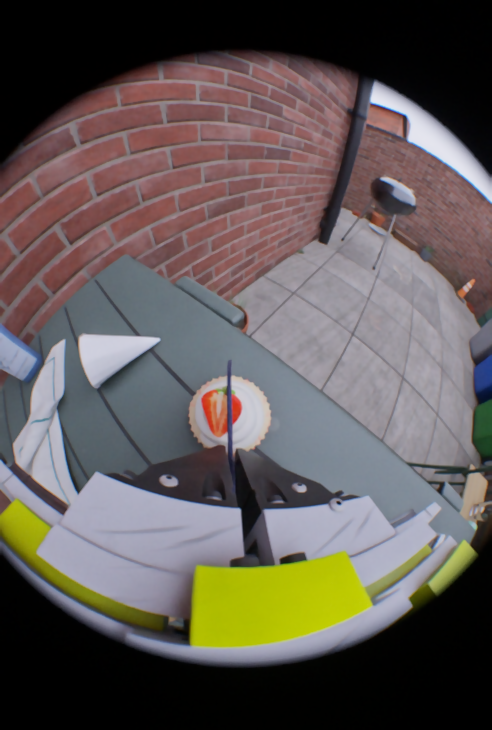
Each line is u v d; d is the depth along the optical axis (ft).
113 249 1.163
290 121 0.982
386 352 2.989
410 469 0.461
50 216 0.510
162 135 0.610
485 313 3.370
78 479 0.428
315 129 1.236
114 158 0.551
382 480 0.458
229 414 0.325
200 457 0.244
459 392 2.519
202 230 1.801
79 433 0.515
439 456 1.924
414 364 2.881
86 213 0.738
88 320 0.766
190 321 0.751
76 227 0.750
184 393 0.615
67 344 0.699
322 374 2.773
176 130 0.629
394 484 0.441
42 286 0.781
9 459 0.349
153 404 0.593
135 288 0.856
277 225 2.849
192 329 0.733
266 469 0.239
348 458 0.512
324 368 2.820
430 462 1.915
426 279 4.733
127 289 0.856
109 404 0.581
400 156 2.581
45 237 0.583
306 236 4.150
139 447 0.522
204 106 0.494
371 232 6.003
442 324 3.565
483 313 3.550
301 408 0.598
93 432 0.526
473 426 2.006
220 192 1.534
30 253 0.543
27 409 0.516
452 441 2.000
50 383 0.588
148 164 0.784
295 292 3.572
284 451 0.534
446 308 4.025
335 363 2.865
